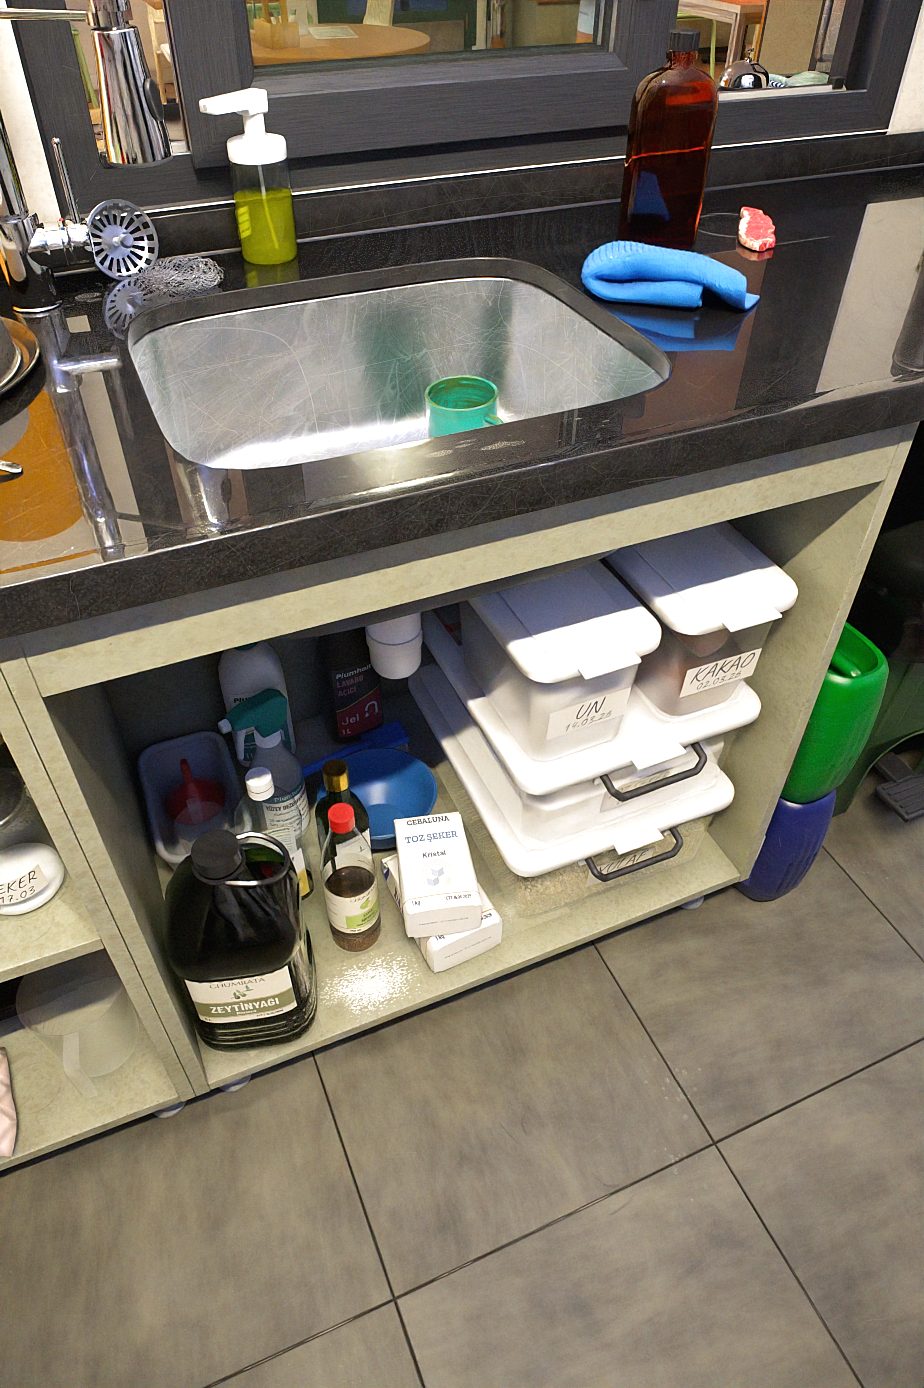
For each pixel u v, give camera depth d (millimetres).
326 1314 1053
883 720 1400
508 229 1113
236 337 997
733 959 1392
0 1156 1068
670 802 1255
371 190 1073
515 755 1098
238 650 1365
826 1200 1143
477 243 1075
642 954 1398
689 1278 1081
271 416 1067
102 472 689
